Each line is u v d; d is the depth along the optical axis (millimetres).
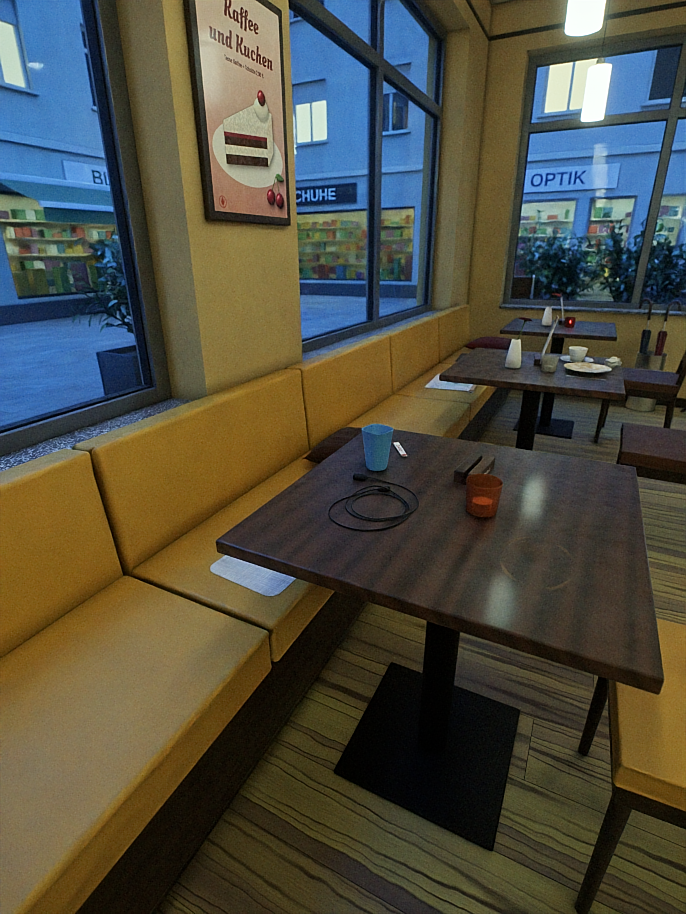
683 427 3579
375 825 1101
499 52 3765
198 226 1424
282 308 1878
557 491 1032
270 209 1676
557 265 6391
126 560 1252
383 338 2616
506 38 3714
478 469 1069
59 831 679
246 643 1014
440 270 3977
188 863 1028
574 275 6410
